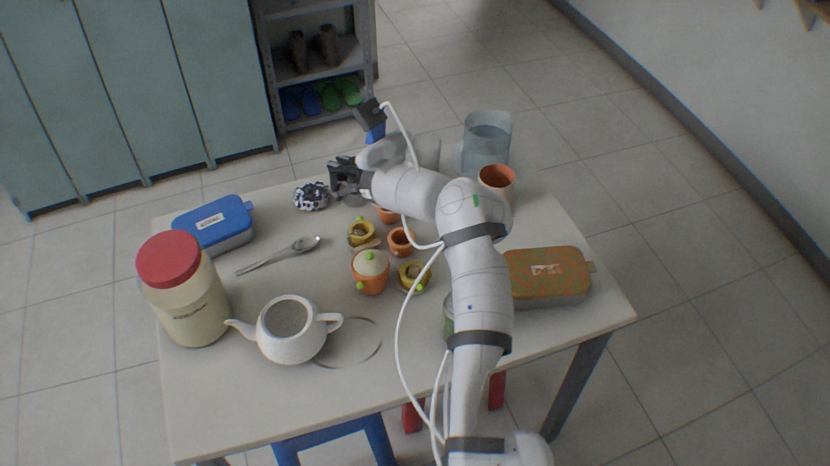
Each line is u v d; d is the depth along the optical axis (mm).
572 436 1617
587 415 1659
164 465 1565
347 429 1256
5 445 1569
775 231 2134
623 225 2173
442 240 681
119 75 1941
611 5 2857
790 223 2073
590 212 2223
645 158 2438
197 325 978
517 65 2942
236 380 985
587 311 1068
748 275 1989
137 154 2215
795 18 1760
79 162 2133
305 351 969
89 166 2165
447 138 2539
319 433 1218
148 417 1670
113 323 1907
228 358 1015
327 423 941
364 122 764
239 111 2249
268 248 1190
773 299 1909
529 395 1714
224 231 1150
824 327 1810
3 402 1675
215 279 981
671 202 2254
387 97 2758
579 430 1628
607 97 2748
